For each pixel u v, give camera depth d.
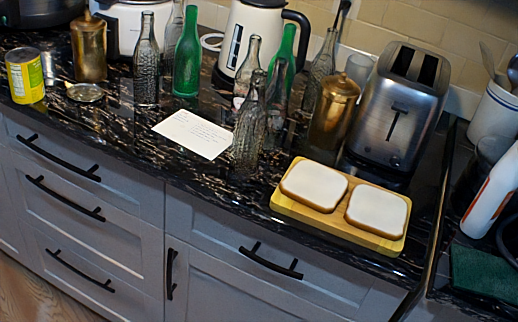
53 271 1.379
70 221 1.129
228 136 0.905
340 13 1.125
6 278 1.530
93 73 0.969
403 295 0.743
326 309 0.856
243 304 0.981
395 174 0.893
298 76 1.161
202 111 0.963
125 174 0.894
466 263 0.712
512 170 0.682
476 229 0.759
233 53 1.003
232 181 0.801
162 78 1.048
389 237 0.715
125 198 0.940
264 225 0.758
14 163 1.091
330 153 0.914
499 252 0.756
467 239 0.772
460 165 0.957
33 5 1.096
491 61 0.890
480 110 1.004
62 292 1.538
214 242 0.887
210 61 1.152
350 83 0.857
